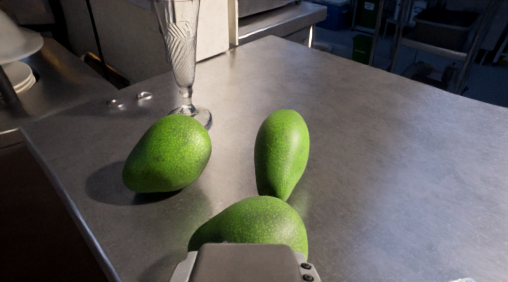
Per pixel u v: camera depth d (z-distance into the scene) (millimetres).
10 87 506
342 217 263
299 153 259
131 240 237
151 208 264
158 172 249
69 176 293
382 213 268
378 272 222
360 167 319
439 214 269
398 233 251
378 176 308
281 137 256
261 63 555
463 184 303
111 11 660
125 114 391
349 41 4101
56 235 548
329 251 234
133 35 618
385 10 4638
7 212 483
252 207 185
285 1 993
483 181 308
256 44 644
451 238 248
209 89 459
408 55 3717
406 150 346
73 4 824
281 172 248
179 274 129
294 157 255
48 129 358
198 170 264
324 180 300
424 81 2482
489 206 280
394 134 373
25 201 494
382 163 326
